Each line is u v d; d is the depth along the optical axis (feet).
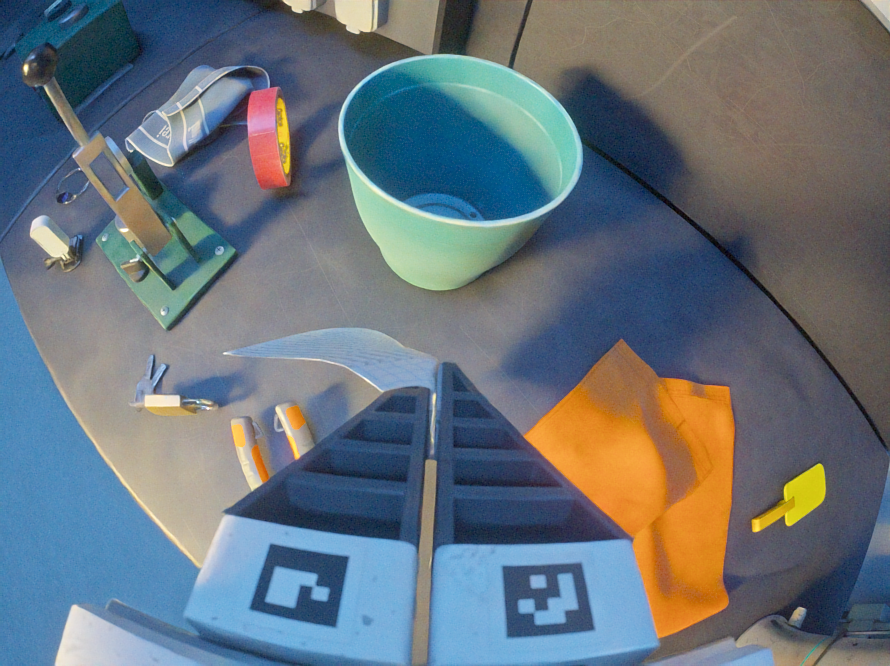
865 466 1.372
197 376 1.215
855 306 1.232
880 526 1.846
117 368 1.178
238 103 1.488
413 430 0.313
